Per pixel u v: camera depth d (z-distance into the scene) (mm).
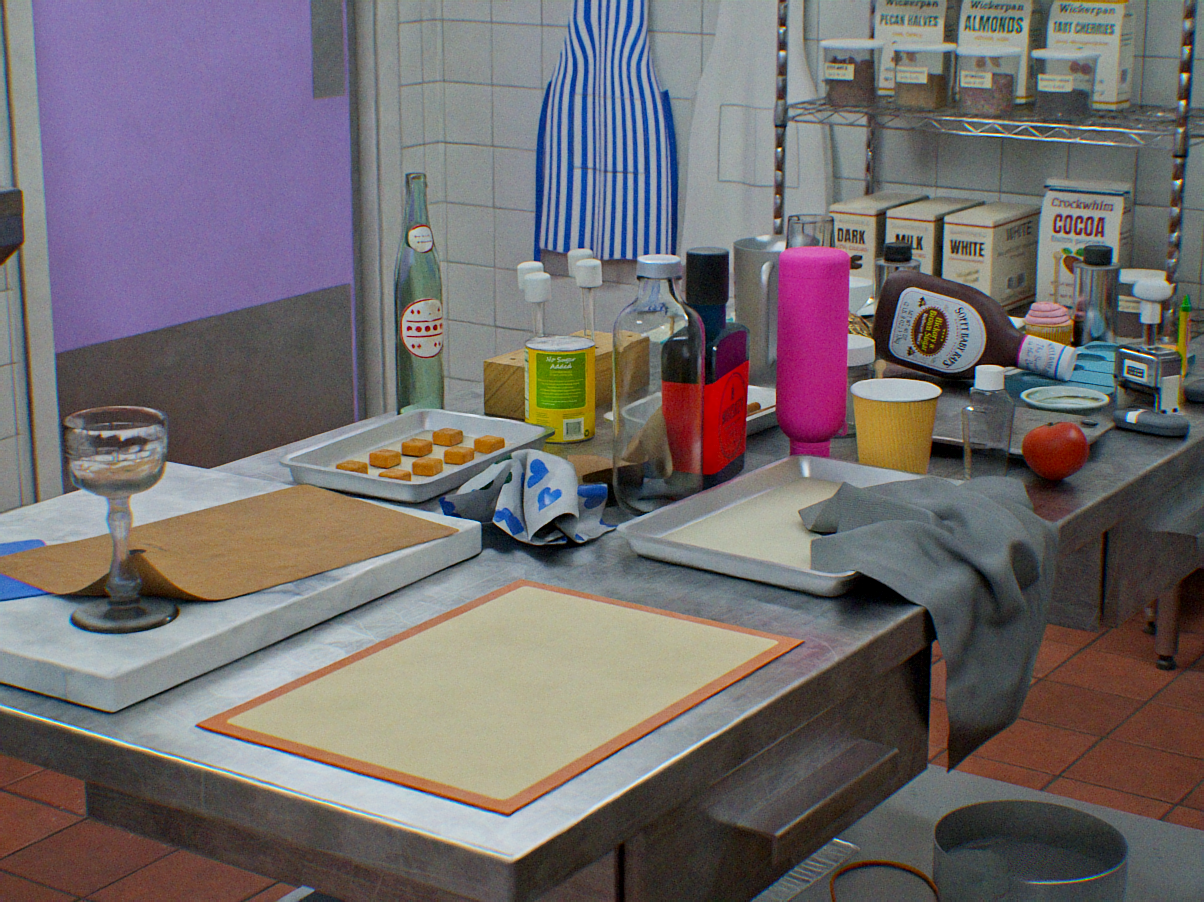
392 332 5753
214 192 5232
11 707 1668
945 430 2382
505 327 5830
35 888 3404
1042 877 2869
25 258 4704
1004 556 1972
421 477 2251
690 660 1755
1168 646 4284
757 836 1718
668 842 1605
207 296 5261
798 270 2242
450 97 5773
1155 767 3848
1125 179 4812
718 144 5306
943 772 3191
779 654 1768
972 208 4758
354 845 1493
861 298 2995
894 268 2855
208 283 5258
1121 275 4470
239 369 5386
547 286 2466
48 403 4813
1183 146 4251
